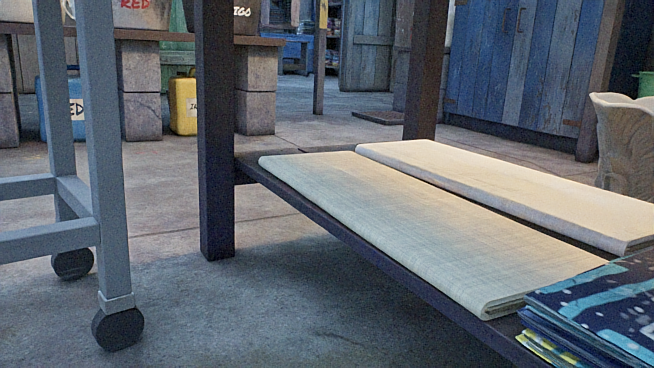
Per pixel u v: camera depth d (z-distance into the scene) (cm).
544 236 59.7
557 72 229.5
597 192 78.4
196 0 91.2
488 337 43.6
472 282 46.9
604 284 41.5
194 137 225.0
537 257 53.5
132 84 201.9
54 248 62.9
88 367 68.5
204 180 98.2
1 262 59.4
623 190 131.2
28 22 183.9
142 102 206.2
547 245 56.9
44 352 71.2
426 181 89.1
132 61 199.7
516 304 45.2
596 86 205.9
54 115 82.8
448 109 294.2
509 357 41.7
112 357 70.9
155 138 212.7
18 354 70.5
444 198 72.7
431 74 118.7
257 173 89.5
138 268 98.0
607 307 37.8
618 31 200.5
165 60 361.8
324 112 325.6
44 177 84.4
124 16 198.7
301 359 72.7
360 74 467.9
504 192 75.6
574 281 41.9
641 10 221.9
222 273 97.7
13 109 184.4
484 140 255.5
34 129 223.8
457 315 46.9
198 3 90.3
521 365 40.7
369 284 96.4
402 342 78.2
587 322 35.5
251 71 225.7
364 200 69.7
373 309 87.4
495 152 227.2
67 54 343.9
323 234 120.2
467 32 275.5
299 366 71.1
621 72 226.7
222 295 89.5
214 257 102.6
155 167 171.6
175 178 159.9
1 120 183.2
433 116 122.6
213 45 91.2
